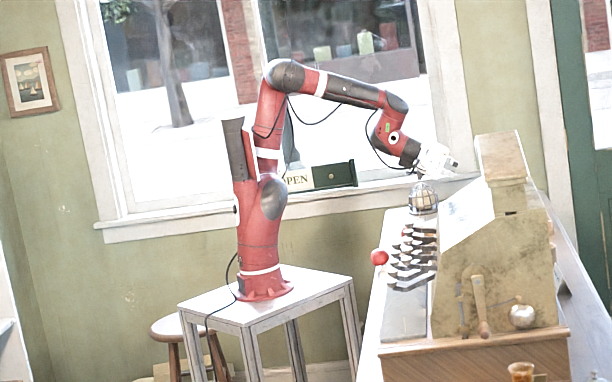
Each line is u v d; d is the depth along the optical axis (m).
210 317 3.159
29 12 4.464
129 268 4.674
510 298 2.205
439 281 2.217
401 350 2.216
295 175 4.457
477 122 4.317
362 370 2.482
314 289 3.229
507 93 4.274
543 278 2.185
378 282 3.177
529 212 2.157
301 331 4.634
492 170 2.174
